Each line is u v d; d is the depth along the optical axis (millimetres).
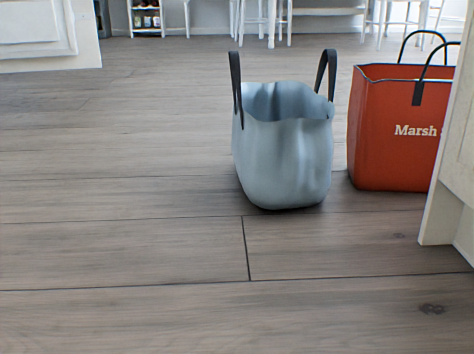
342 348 628
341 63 2869
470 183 692
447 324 668
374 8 4308
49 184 1156
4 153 1375
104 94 2107
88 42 1867
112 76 2524
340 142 1443
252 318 686
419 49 3477
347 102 1927
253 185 952
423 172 1052
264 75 2520
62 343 640
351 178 1141
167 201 1059
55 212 1012
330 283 764
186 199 1068
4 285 765
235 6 4524
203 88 2218
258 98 1213
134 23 4389
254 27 4624
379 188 1094
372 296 732
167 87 2244
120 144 1443
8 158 1334
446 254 843
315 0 4538
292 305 713
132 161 1302
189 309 706
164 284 765
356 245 874
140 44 3882
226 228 938
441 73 1130
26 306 714
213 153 1360
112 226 951
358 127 1046
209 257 839
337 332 657
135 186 1140
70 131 1576
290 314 693
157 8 4466
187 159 1315
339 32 4691
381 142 1025
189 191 1109
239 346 633
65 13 1746
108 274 793
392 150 1032
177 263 822
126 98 2030
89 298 733
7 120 1717
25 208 1032
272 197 946
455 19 3712
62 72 2661
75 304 719
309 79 2400
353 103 1121
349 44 3762
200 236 909
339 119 1688
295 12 4396
